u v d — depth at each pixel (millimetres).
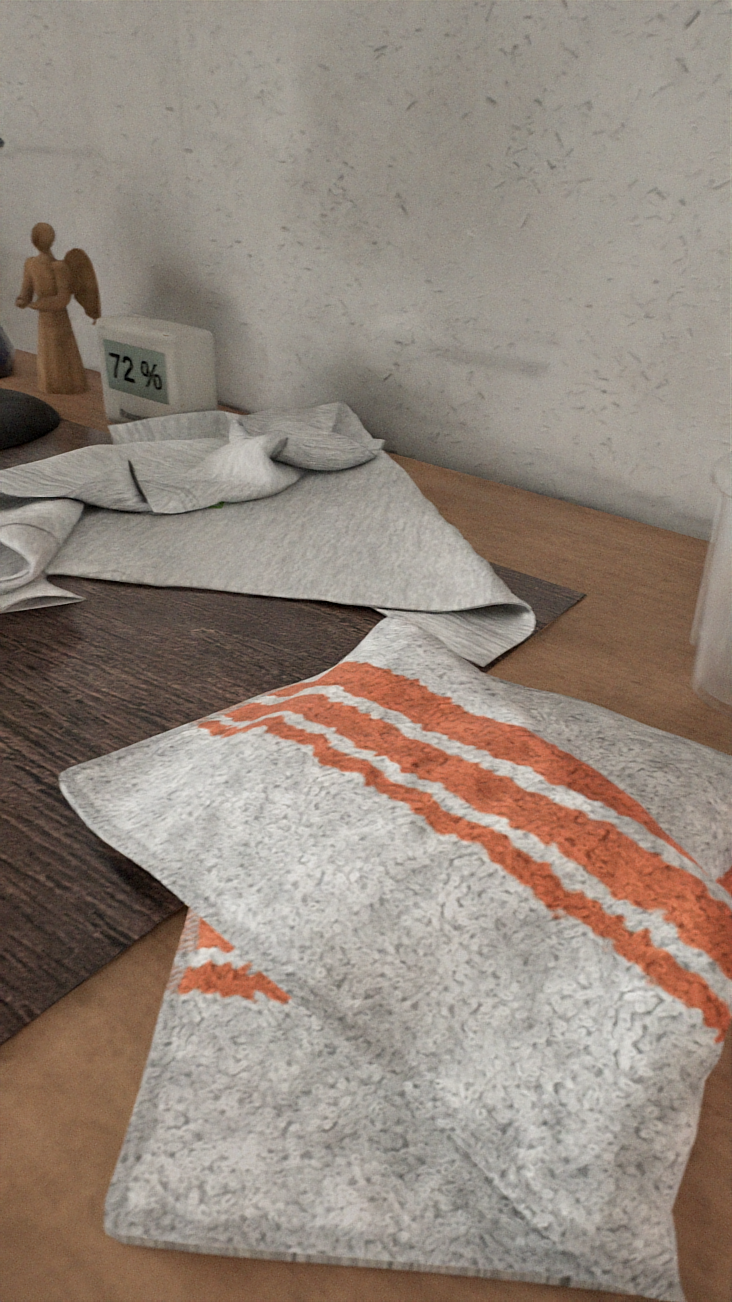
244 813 218
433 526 441
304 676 331
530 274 500
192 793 235
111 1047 193
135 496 461
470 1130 167
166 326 566
